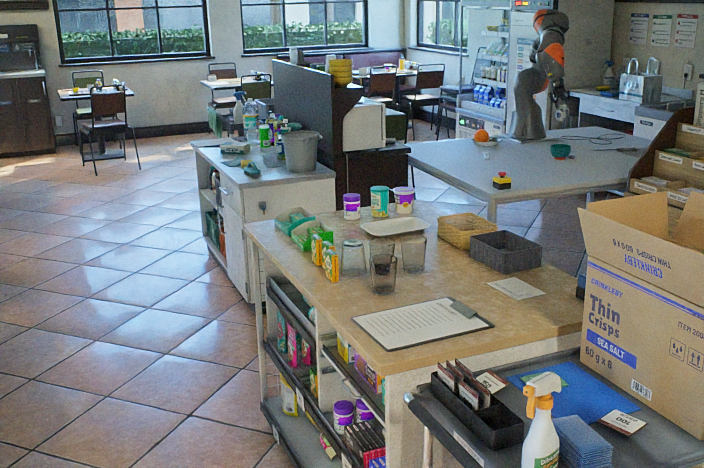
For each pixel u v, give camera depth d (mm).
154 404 3378
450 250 2559
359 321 2022
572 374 1829
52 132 8566
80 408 3359
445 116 9719
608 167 4205
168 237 5655
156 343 3961
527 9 6691
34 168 7977
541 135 4955
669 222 3577
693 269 1475
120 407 3360
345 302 2157
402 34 10465
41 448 3070
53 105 8985
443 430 1541
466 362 1897
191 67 9483
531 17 6641
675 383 1604
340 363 2292
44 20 8691
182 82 9492
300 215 2850
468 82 9100
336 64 4180
